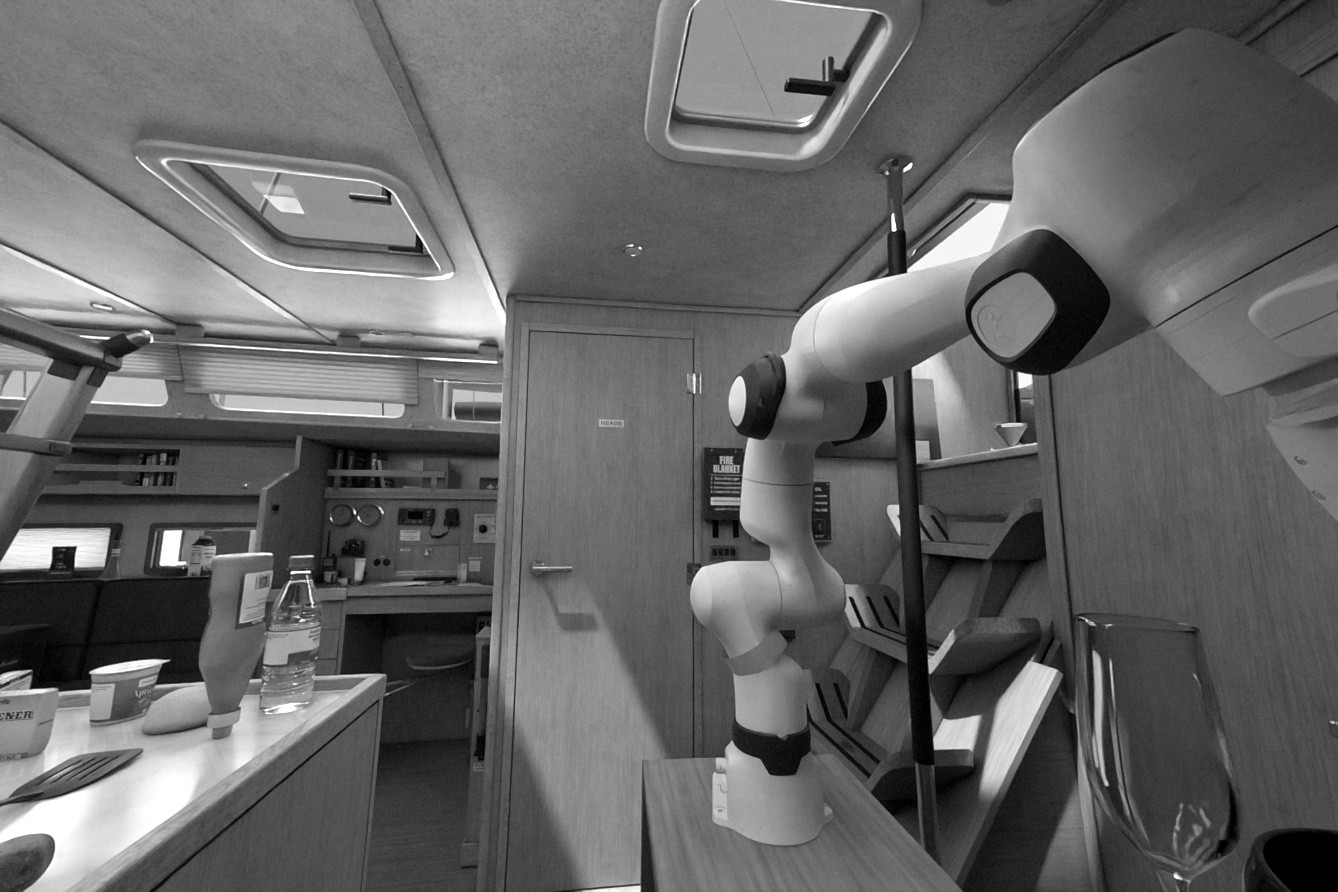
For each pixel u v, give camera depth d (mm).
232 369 2479
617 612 1845
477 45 932
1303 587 839
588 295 1934
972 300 369
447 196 1344
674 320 2004
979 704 1275
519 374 1898
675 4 843
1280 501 863
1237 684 914
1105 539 1124
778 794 785
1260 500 885
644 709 1818
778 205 1379
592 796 1765
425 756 2709
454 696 2935
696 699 1841
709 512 1886
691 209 1398
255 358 2473
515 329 1923
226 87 1043
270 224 1628
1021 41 928
